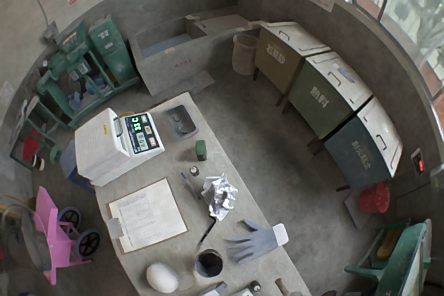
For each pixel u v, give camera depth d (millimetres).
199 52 1561
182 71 1678
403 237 460
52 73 880
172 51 1388
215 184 517
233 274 459
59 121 1378
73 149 1014
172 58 1455
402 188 841
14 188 643
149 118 644
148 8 1378
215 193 512
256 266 468
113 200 547
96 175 481
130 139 557
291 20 1362
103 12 1041
